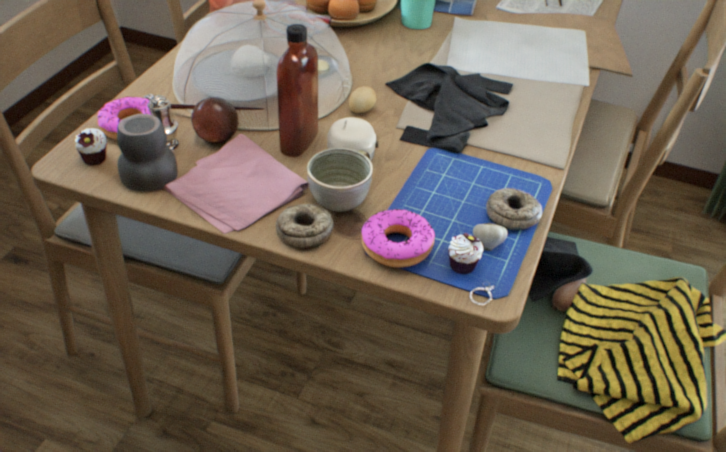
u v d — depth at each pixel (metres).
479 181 1.242
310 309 1.957
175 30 1.797
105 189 1.189
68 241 1.508
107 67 1.657
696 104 1.445
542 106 1.417
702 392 1.240
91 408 1.711
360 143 1.225
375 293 1.082
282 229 1.104
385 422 1.720
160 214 1.153
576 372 1.287
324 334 1.898
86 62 2.733
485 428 1.369
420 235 1.089
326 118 1.360
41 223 1.504
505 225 1.146
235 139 1.264
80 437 1.656
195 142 1.290
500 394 1.289
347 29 1.605
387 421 1.722
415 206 1.188
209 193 1.185
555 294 1.382
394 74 1.481
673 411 1.238
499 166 1.274
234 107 1.290
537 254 1.127
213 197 1.179
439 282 1.075
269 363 1.825
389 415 1.734
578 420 1.288
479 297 1.058
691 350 1.269
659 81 2.248
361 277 1.076
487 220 1.172
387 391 1.782
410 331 1.919
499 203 1.159
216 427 1.690
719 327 1.377
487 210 1.170
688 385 1.241
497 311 1.040
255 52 1.435
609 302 1.402
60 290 1.646
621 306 1.392
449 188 1.225
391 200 1.202
